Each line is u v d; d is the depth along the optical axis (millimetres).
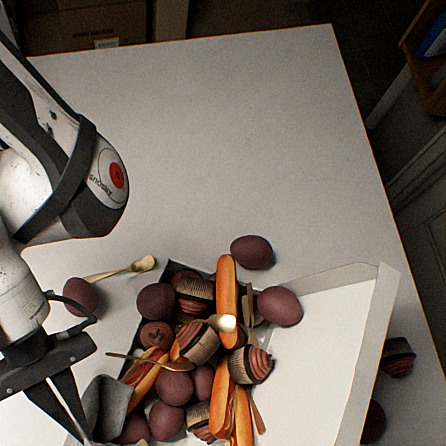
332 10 1974
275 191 762
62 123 315
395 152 1478
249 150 778
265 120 793
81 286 651
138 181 756
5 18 1464
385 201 767
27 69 293
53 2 1864
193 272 676
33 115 293
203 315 666
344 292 549
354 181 773
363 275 512
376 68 1913
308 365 553
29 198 348
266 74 816
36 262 716
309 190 765
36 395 439
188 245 733
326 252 740
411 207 1550
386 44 1944
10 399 665
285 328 632
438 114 1183
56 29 1890
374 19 1972
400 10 1992
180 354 589
